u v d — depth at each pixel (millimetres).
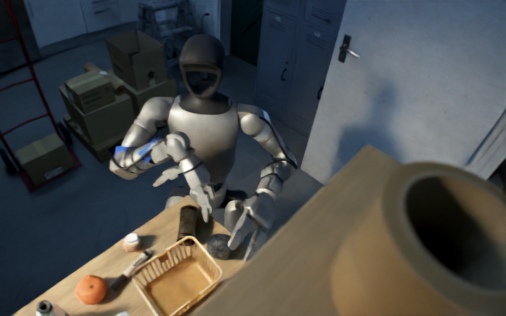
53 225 1718
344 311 197
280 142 911
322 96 1824
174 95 2411
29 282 1451
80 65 3114
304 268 227
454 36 1172
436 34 1220
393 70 1439
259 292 210
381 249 149
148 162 715
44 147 1870
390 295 148
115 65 2190
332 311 205
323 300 210
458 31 1152
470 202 182
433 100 1368
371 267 159
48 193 1880
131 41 2261
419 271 130
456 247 203
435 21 1197
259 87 2671
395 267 139
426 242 225
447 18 1158
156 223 829
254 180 2168
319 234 251
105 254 744
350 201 281
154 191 1998
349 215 269
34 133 2275
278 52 2332
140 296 680
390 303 149
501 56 1078
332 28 1928
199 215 864
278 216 1960
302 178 2234
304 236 248
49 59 3166
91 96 1863
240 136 2513
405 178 173
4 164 2005
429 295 126
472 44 1137
